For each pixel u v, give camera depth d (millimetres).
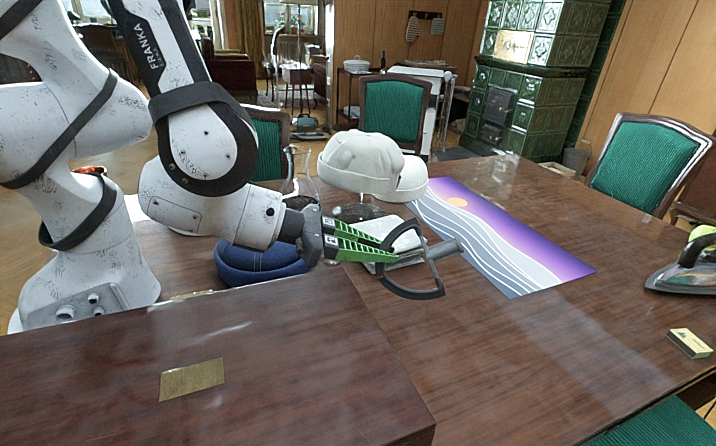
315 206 598
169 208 460
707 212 2394
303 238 513
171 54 361
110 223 580
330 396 429
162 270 767
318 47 5759
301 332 511
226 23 6731
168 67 361
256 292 577
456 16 4476
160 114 362
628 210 1168
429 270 824
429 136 3118
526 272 839
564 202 1191
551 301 757
